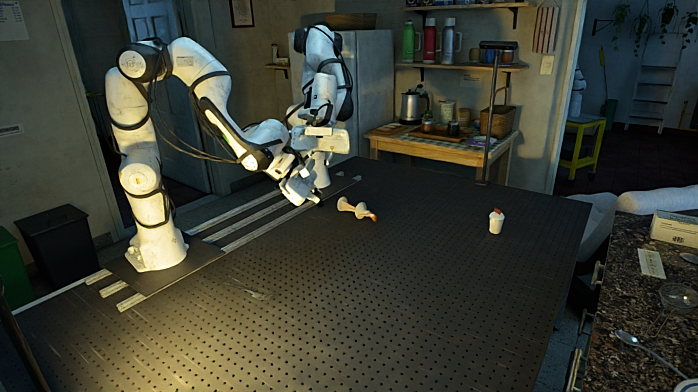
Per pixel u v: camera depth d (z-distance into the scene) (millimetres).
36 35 2232
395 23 2924
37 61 2264
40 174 2399
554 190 3576
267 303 1138
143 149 1183
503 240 1432
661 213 1076
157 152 1224
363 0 3010
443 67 2603
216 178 3574
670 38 4868
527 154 2692
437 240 1444
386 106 3003
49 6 2253
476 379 875
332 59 1466
